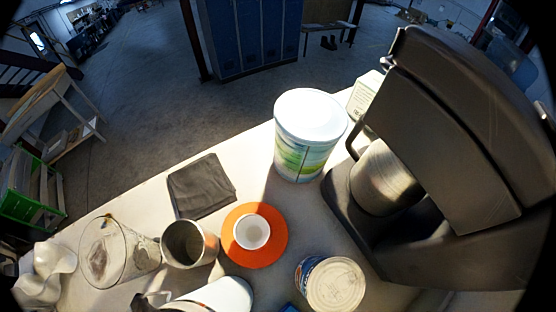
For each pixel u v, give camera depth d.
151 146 1.561
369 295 0.250
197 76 2.190
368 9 5.679
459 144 0.086
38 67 1.268
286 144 0.284
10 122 0.619
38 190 0.902
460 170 0.090
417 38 0.082
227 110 1.798
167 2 7.693
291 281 0.278
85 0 3.806
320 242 0.316
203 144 1.565
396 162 0.209
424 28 0.081
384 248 0.229
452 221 0.105
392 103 0.130
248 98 1.897
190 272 0.282
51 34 2.055
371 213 0.292
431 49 0.077
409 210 0.284
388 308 0.229
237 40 1.672
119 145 1.577
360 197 0.291
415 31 0.081
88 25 3.904
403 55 0.099
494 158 0.062
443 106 0.091
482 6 3.489
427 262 0.143
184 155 1.502
